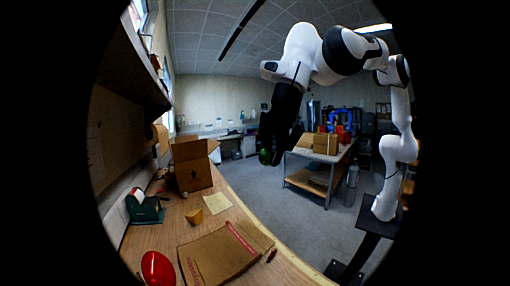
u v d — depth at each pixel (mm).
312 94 6028
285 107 250
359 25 1137
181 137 931
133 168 539
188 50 2296
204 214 494
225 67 3765
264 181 2702
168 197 590
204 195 659
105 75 155
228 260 255
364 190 1491
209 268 219
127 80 289
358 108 3788
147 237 266
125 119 474
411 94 1269
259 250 310
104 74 146
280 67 239
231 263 246
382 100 2722
